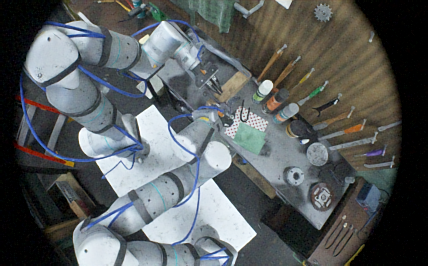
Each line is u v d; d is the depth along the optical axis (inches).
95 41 14.68
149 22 45.38
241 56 41.41
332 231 34.94
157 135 39.66
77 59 11.73
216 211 36.46
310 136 40.43
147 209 17.20
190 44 25.90
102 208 61.74
